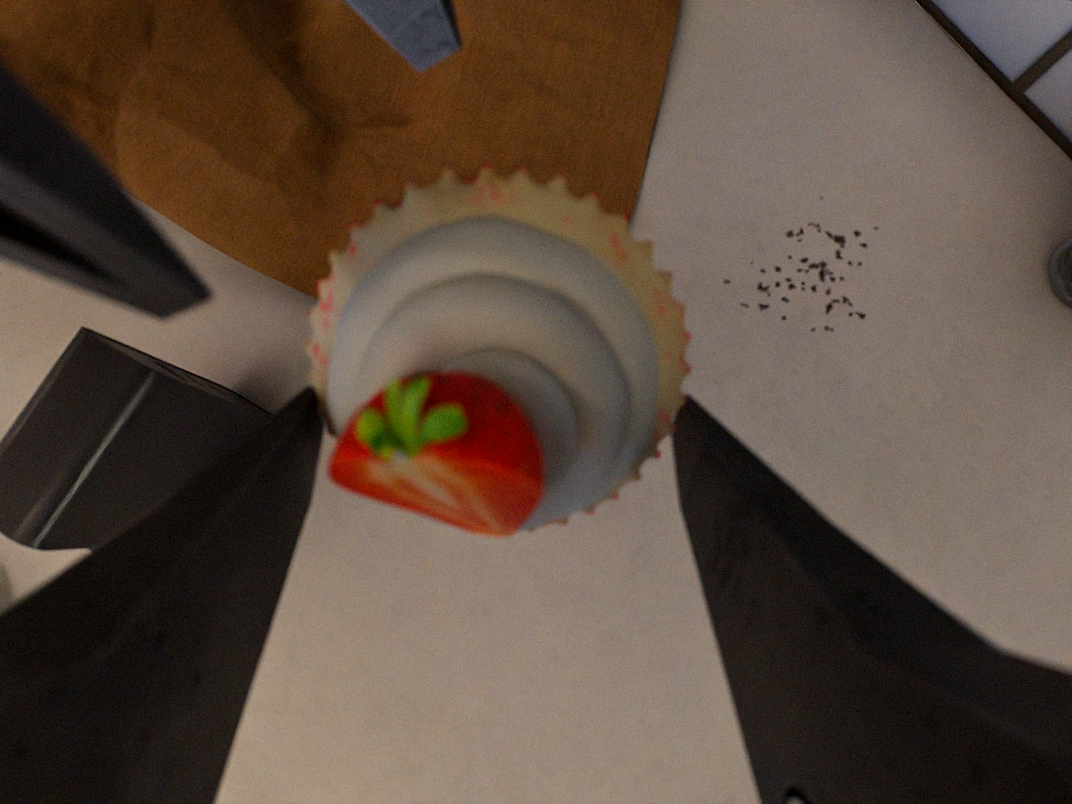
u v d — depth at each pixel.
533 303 0.082
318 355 0.104
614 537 0.231
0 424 0.246
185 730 0.077
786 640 0.079
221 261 0.257
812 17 0.271
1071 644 0.219
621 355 0.092
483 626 0.226
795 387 0.240
